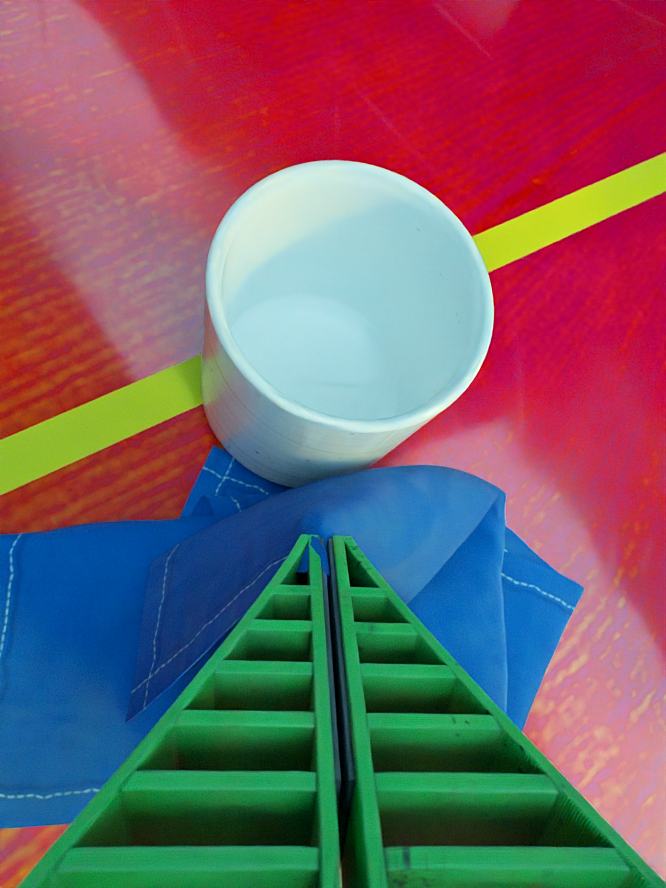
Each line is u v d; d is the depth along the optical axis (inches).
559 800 3.62
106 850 3.10
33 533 8.79
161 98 11.12
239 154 11.19
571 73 13.29
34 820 8.22
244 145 11.25
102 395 9.71
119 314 10.06
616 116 13.28
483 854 3.23
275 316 10.01
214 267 6.69
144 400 9.81
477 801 3.61
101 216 10.38
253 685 4.27
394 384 9.99
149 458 9.63
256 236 7.75
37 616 8.60
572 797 3.56
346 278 9.40
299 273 9.33
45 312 9.82
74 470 9.36
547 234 12.18
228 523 7.95
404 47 12.52
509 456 10.92
